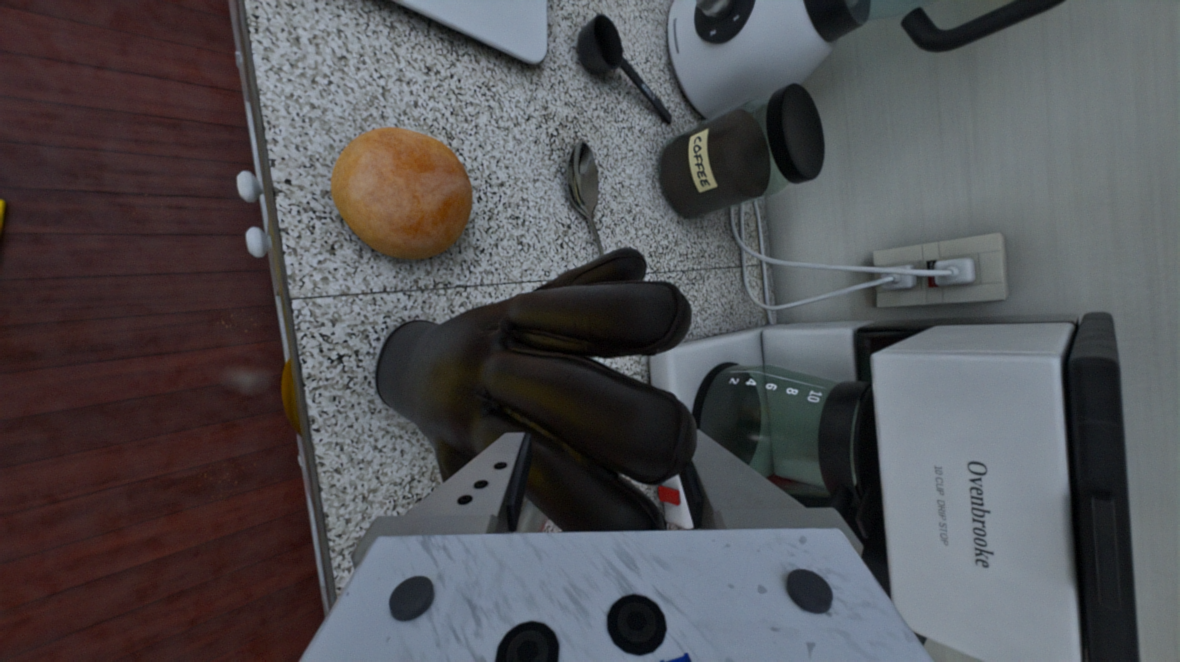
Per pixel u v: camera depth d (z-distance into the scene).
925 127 0.490
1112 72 0.383
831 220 0.581
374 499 0.291
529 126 0.384
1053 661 0.235
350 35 0.294
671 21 0.494
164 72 0.885
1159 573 0.398
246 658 0.927
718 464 0.114
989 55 0.443
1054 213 0.421
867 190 0.543
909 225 0.514
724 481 0.107
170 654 0.854
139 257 0.850
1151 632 0.406
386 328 0.300
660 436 0.105
